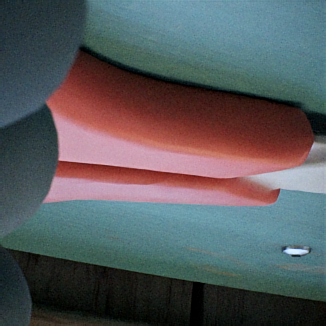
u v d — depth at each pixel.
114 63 0.112
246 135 0.115
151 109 0.111
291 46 0.102
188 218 0.188
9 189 0.051
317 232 0.191
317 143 0.120
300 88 0.114
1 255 0.067
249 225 0.190
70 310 0.245
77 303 0.265
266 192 0.134
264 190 0.134
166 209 0.182
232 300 0.290
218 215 0.184
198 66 0.110
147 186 0.129
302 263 0.226
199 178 0.128
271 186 0.133
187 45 0.105
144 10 0.097
